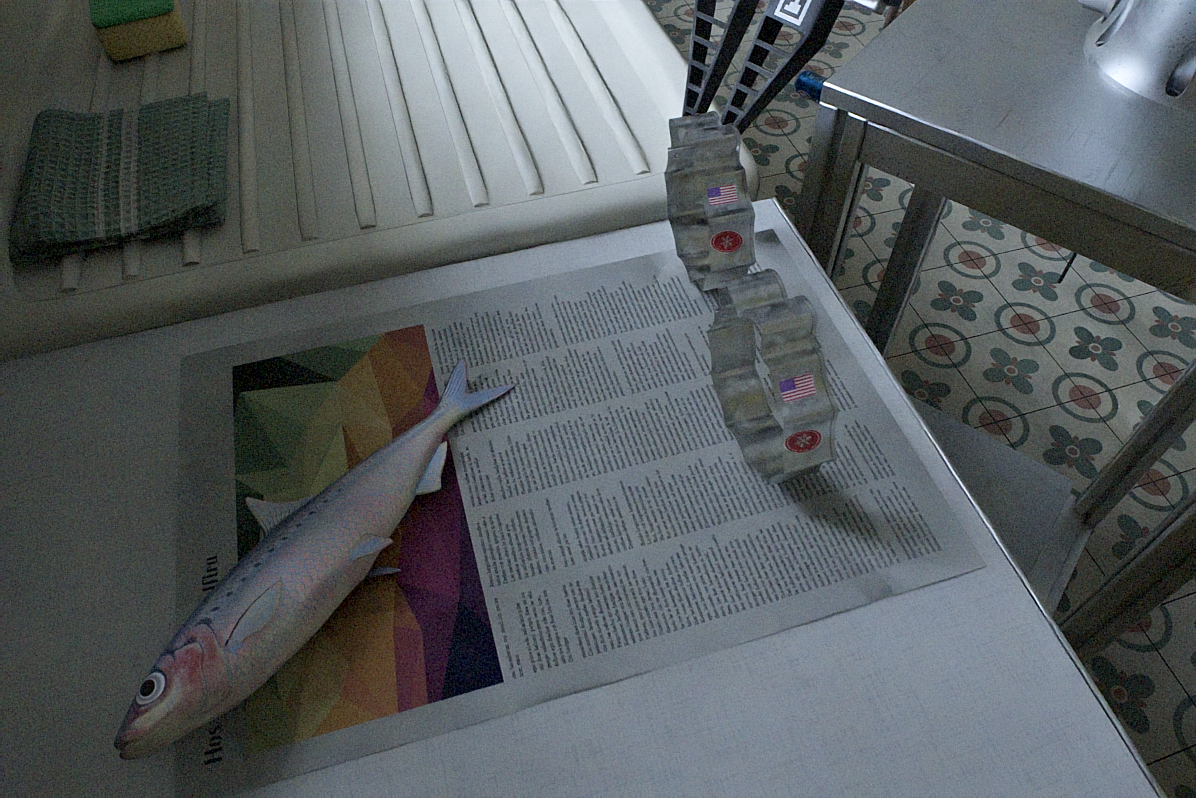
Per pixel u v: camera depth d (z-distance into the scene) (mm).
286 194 557
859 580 380
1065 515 1209
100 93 629
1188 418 994
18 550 392
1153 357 1593
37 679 353
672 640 363
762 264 509
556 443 428
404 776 330
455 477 416
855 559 386
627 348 468
